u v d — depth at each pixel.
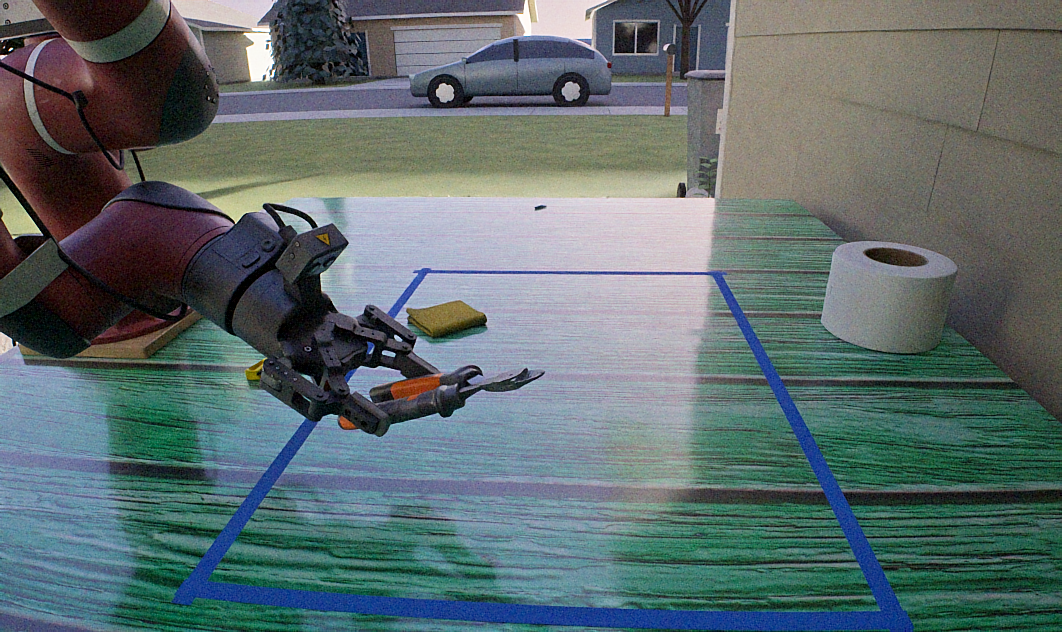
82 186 0.750
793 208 1.492
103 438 0.624
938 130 1.024
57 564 0.459
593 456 0.596
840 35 1.428
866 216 1.310
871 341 0.792
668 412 0.666
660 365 0.764
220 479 0.566
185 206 0.541
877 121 1.254
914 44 1.089
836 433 0.625
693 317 0.898
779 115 1.899
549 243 1.244
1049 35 0.734
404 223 1.398
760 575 0.457
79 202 0.754
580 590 0.448
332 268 1.117
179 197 0.547
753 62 2.182
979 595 0.427
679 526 0.508
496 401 0.690
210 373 0.756
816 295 0.972
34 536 0.487
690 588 0.448
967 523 0.497
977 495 0.529
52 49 0.622
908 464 0.574
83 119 0.624
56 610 0.417
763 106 2.071
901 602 0.427
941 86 1.001
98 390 0.717
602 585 0.452
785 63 1.831
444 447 0.612
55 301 0.474
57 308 0.477
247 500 0.539
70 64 0.615
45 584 0.439
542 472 0.575
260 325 0.513
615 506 0.531
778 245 1.215
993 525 0.493
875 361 0.766
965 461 0.575
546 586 0.452
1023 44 0.788
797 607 0.429
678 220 1.395
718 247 1.206
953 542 0.478
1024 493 0.527
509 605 0.436
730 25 2.485
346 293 1.001
